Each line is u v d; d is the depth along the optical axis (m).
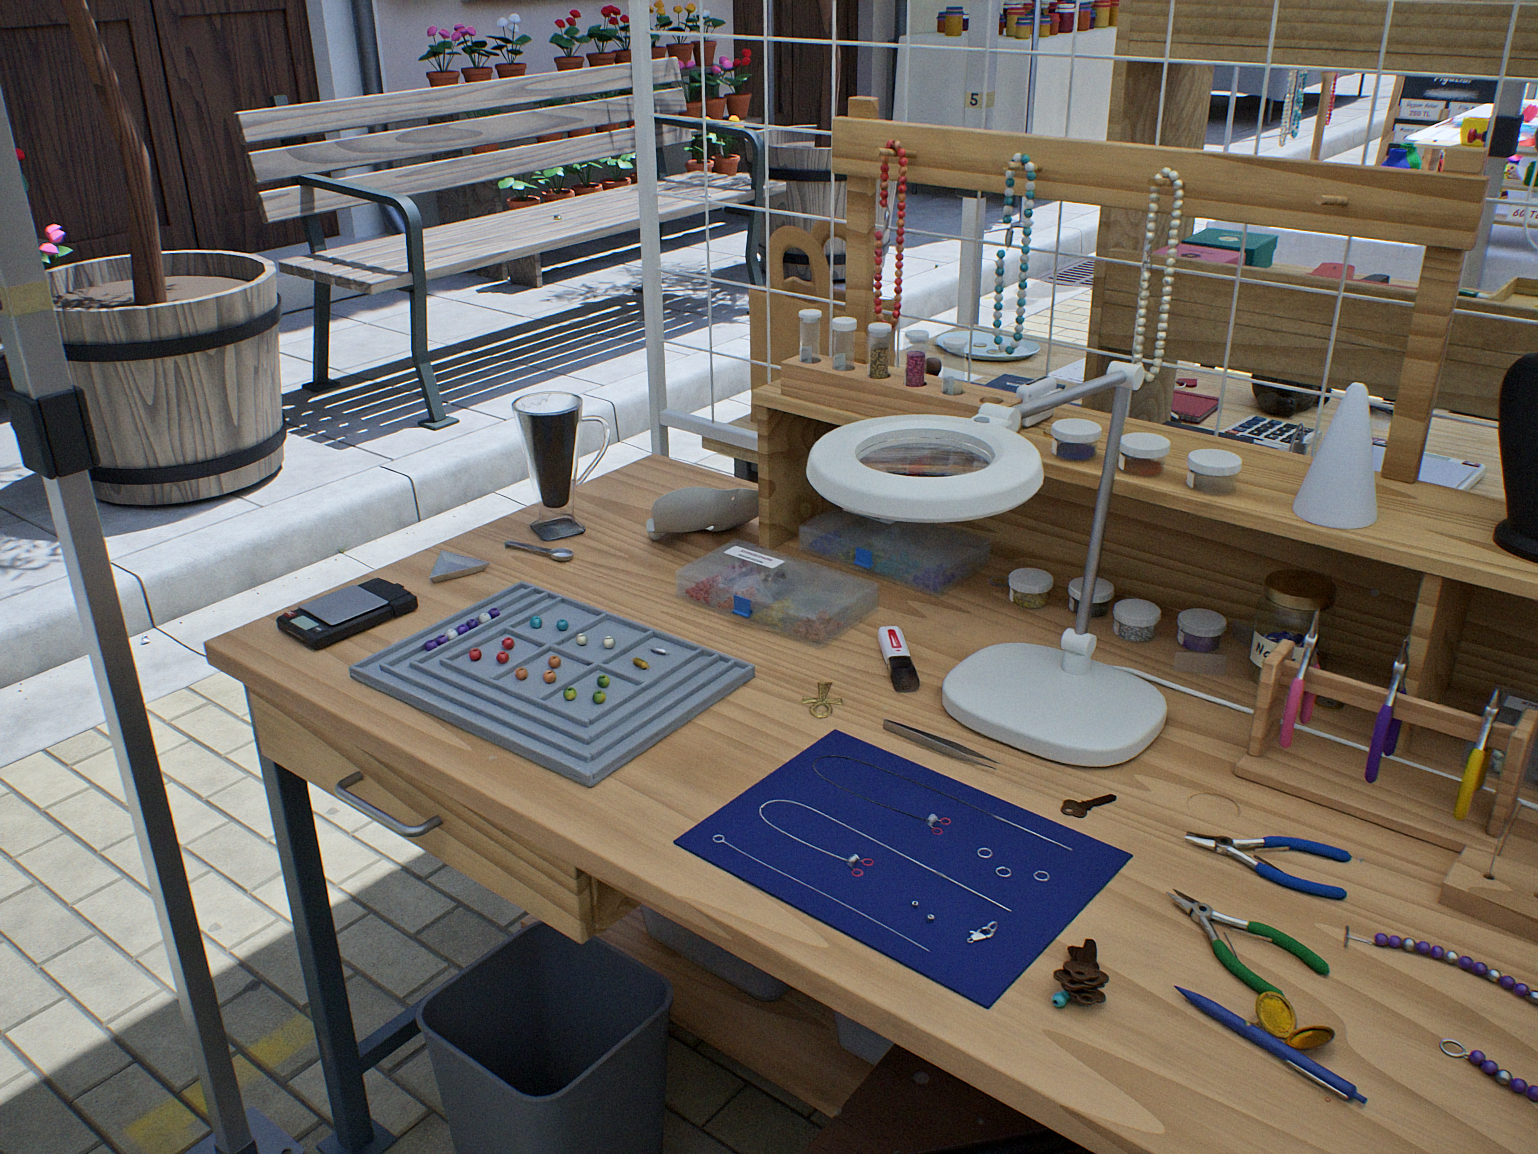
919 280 5.374
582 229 4.209
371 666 1.384
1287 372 1.439
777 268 1.908
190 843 2.379
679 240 6.098
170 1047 1.944
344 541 3.448
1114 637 1.432
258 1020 1.990
